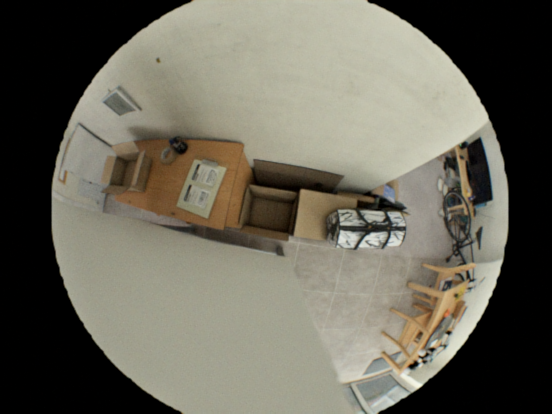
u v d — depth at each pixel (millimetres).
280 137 911
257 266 553
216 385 66
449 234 1741
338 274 1700
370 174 1126
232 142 1054
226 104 665
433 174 1837
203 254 535
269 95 585
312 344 156
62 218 109
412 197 1795
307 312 254
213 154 1000
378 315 1635
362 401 745
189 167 991
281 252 1258
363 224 1076
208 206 962
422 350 807
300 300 308
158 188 976
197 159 993
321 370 105
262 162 1294
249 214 1709
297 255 1722
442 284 1222
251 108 684
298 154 1084
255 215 1755
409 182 1816
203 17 163
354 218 1096
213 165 981
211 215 959
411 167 841
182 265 353
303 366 113
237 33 279
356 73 381
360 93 466
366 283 1685
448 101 258
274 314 230
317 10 159
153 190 975
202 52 346
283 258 852
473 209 1322
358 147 832
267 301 278
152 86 473
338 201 1329
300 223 1310
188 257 440
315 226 1308
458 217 1411
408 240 1737
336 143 853
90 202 1415
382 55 262
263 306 253
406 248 1726
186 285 252
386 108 489
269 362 115
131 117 700
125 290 143
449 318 841
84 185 1175
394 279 1686
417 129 517
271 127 824
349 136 757
